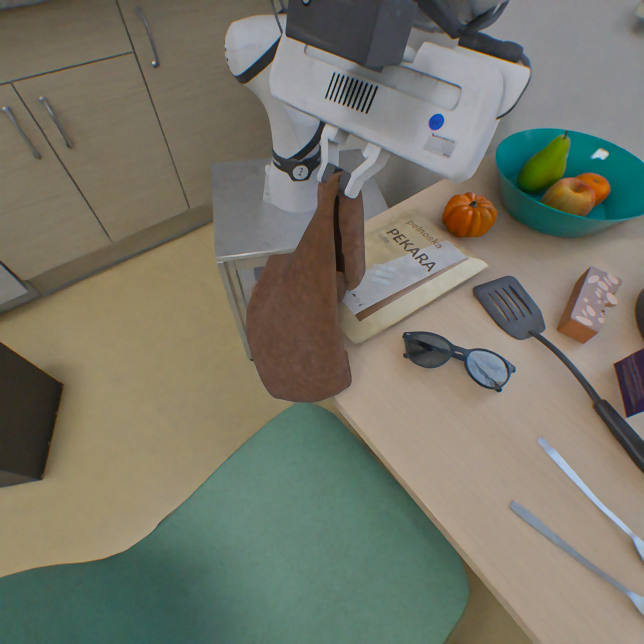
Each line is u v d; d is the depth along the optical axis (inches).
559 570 13.59
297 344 16.22
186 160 53.36
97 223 51.48
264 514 24.82
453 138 9.99
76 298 56.42
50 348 51.37
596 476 15.49
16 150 40.20
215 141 54.17
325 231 12.88
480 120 9.58
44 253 49.73
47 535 38.62
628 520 14.57
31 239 47.46
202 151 53.96
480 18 10.16
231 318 54.75
